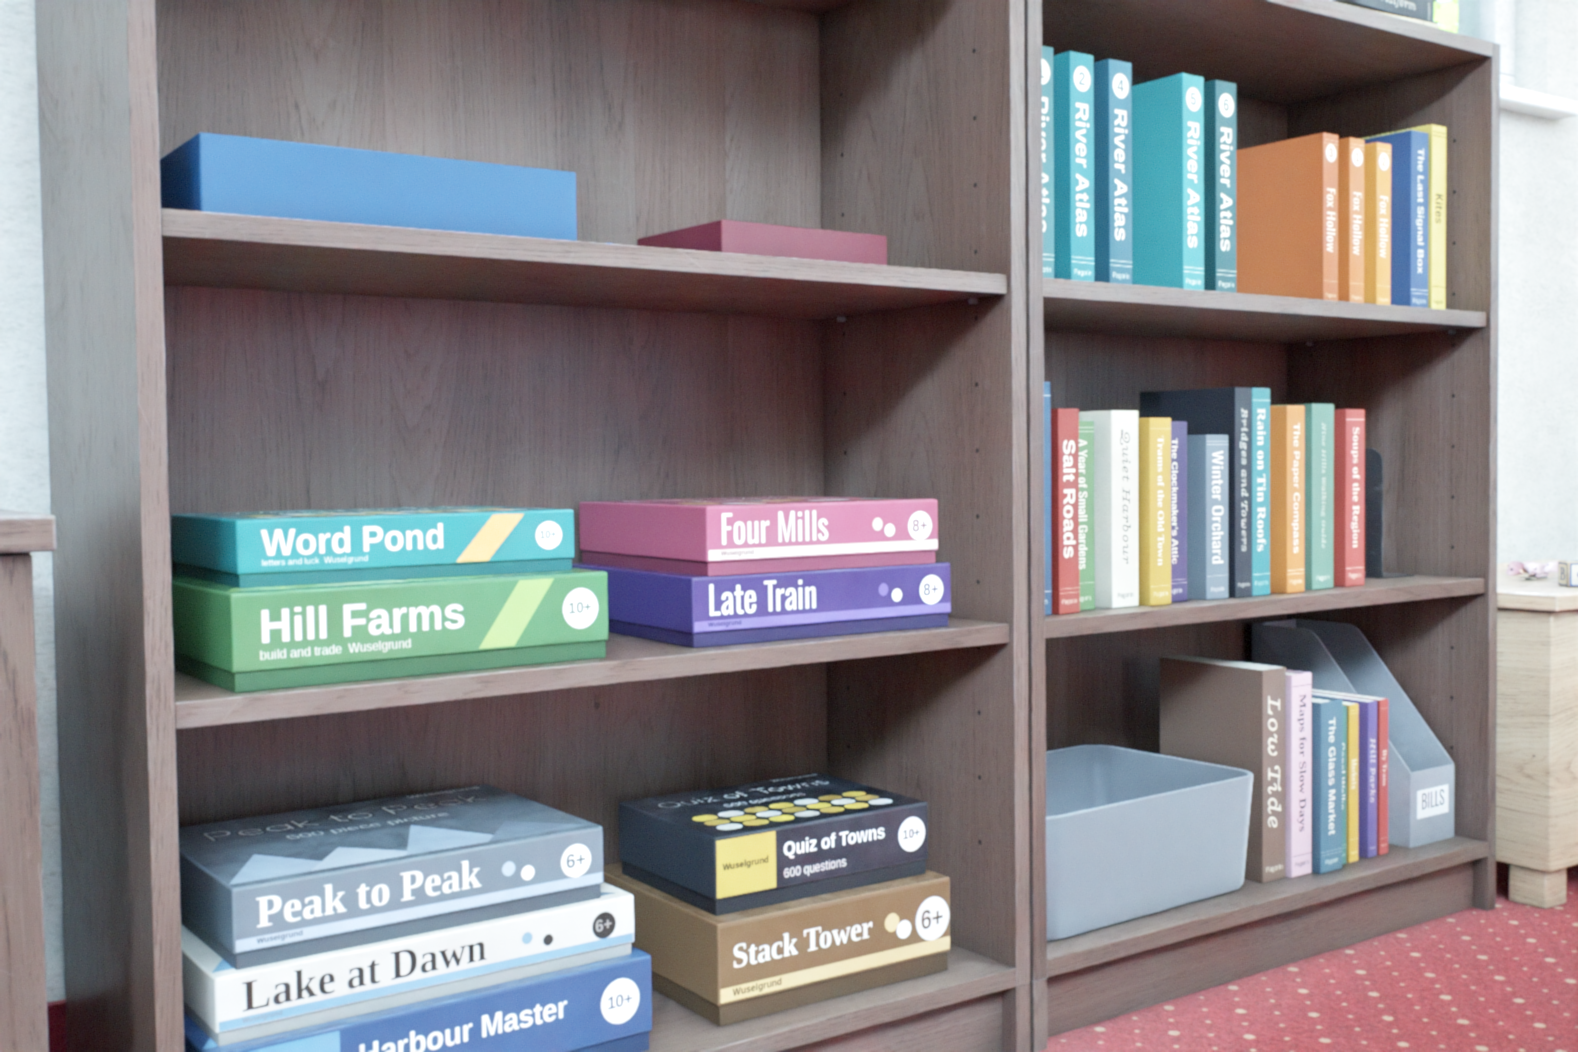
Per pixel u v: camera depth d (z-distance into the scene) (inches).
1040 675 59.30
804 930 54.95
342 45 55.32
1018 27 57.80
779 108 66.12
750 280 52.77
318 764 55.49
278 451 54.40
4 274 50.35
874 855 57.60
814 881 56.19
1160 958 64.75
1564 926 74.67
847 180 65.89
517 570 49.36
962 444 60.49
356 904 45.75
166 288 52.13
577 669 48.26
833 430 67.28
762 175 65.71
